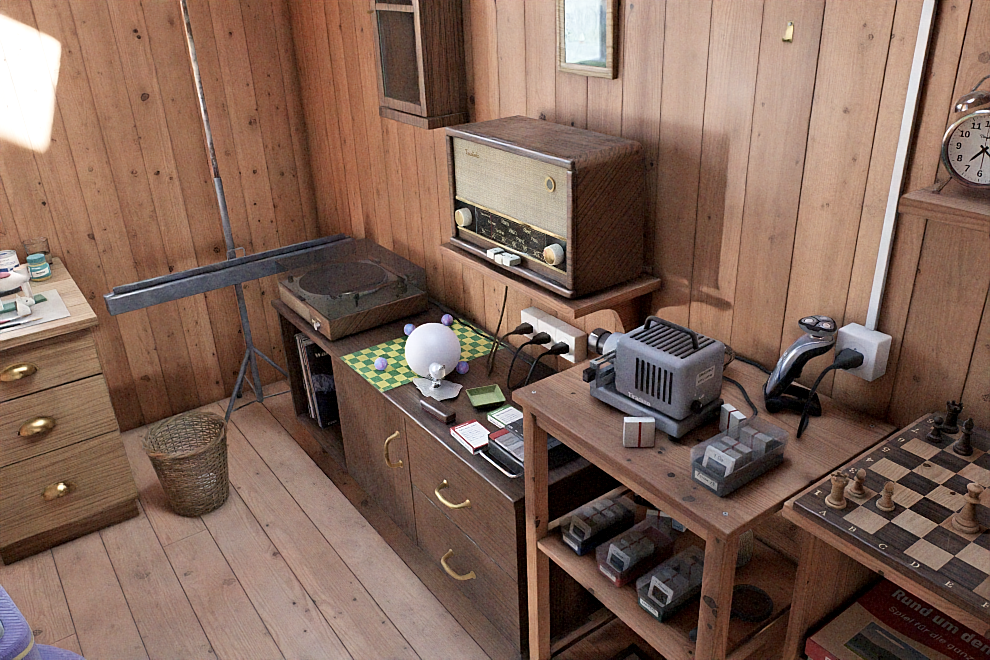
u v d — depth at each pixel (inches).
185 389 126.83
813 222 54.64
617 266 65.58
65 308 92.48
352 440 95.88
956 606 36.85
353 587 91.19
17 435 90.60
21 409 89.91
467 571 78.48
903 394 52.73
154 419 125.47
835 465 49.94
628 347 53.42
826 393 57.75
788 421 54.65
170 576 94.00
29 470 92.66
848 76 49.67
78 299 95.12
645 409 53.88
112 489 99.31
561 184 61.45
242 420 125.03
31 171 104.32
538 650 69.84
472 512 73.64
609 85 66.98
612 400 56.01
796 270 56.88
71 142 105.90
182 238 118.62
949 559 38.50
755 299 60.64
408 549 96.64
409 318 98.76
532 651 70.80
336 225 124.63
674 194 64.46
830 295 55.17
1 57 98.36
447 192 93.88
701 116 59.98
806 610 47.20
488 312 93.90
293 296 99.46
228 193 120.38
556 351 78.87
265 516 103.37
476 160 70.25
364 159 109.71
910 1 45.40
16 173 103.41
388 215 108.53
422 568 93.58
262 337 131.63
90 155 107.74
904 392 52.63
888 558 38.95
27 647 62.94
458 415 77.82
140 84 108.42
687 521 48.45
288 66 119.28
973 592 36.56
